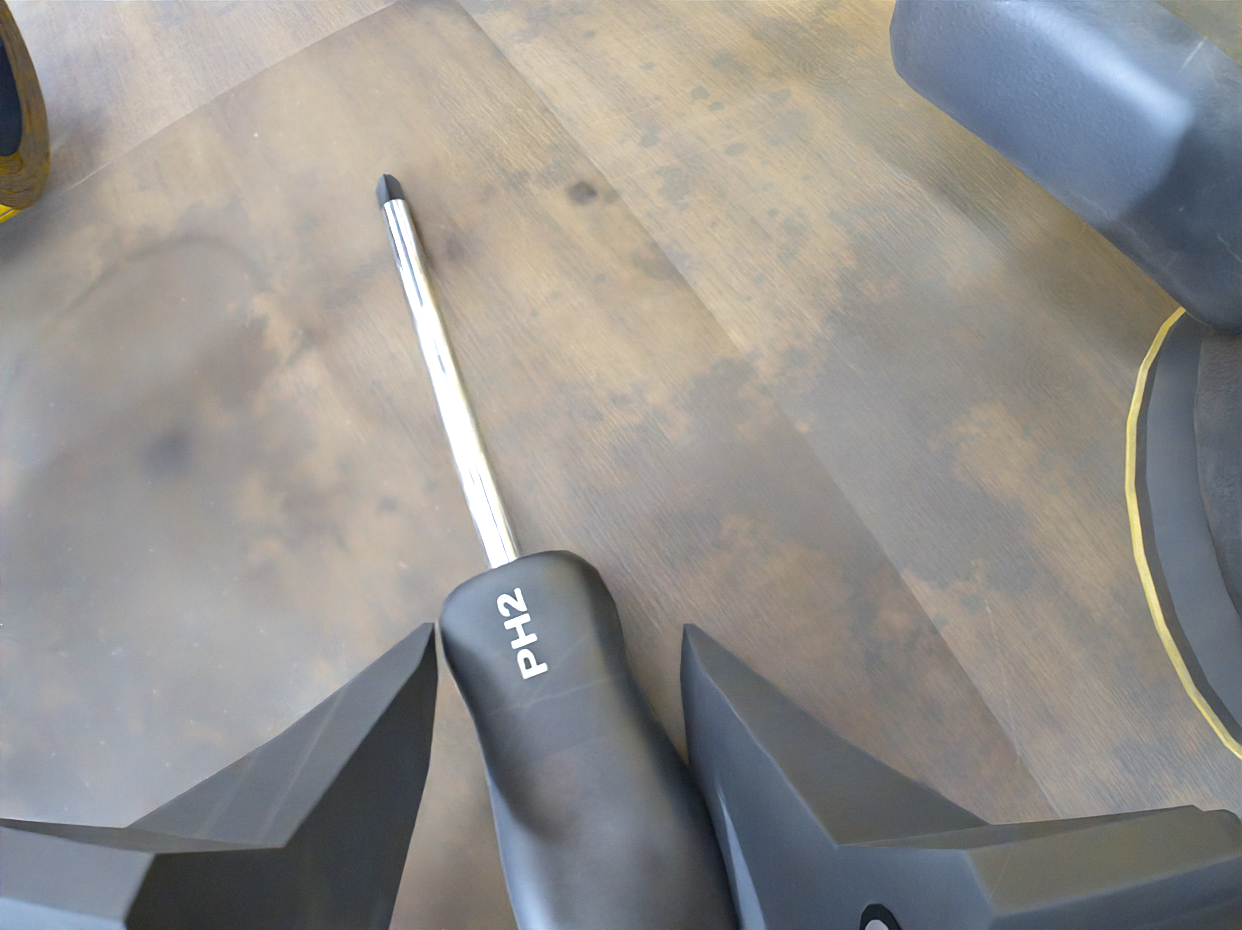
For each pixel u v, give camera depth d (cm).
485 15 19.6
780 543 14.3
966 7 11.3
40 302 17.5
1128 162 10.9
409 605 14.3
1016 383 15.0
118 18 21.6
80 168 19.1
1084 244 16.1
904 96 17.8
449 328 16.2
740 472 14.8
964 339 15.4
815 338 15.6
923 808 7.3
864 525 14.3
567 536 14.6
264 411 15.9
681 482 14.8
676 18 19.1
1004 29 11.0
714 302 16.0
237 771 7.6
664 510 14.6
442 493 15.0
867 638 13.6
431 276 16.7
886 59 18.3
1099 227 12.4
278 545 14.9
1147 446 13.7
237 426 15.8
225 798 7.1
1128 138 10.6
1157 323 15.3
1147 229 11.4
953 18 11.7
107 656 14.3
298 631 14.3
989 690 13.1
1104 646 13.1
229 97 19.4
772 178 17.1
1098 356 15.1
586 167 17.5
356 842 8.3
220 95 19.5
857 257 16.2
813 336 15.6
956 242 16.2
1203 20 9.4
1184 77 9.4
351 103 18.8
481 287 16.5
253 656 14.1
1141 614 13.2
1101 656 13.1
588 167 17.5
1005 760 12.6
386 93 18.8
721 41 18.7
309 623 14.3
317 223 17.5
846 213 16.6
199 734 13.7
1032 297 15.7
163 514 15.3
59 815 13.1
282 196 17.9
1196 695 12.5
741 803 9.3
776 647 13.6
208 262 17.4
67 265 17.9
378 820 9.0
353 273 16.9
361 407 15.8
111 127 19.6
